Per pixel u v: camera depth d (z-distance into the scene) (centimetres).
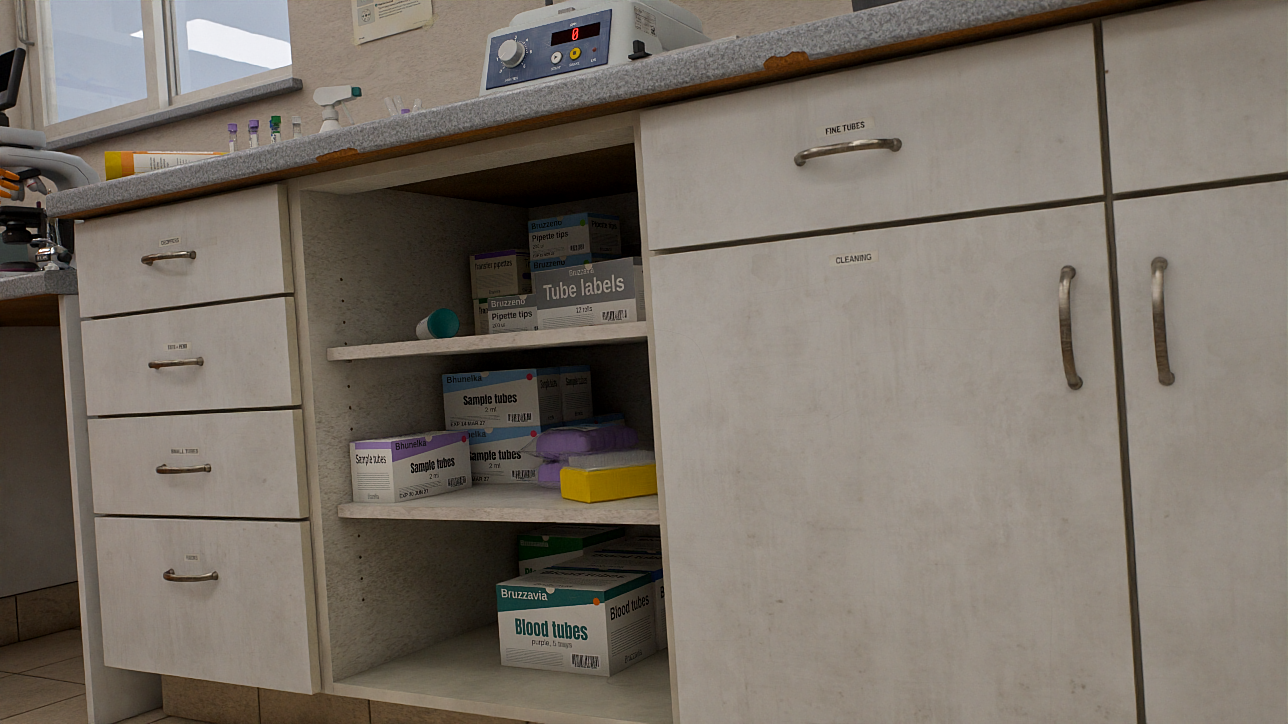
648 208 128.3
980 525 110.4
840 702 118.7
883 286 114.5
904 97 112.6
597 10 150.0
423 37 223.7
